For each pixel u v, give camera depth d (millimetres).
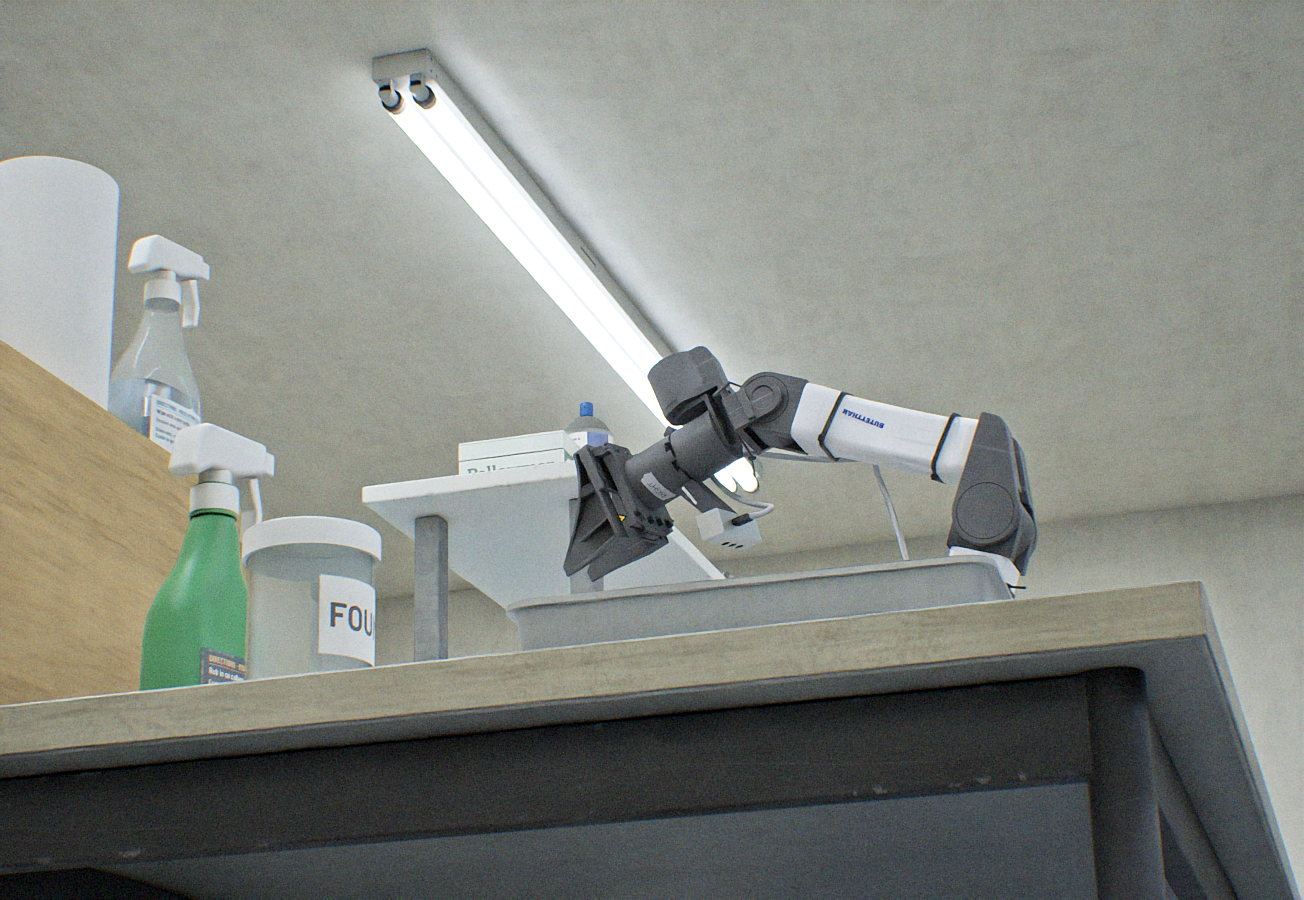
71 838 1296
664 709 1213
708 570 2921
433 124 4420
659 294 5304
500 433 6113
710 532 2304
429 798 1243
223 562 1603
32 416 1762
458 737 1249
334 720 1228
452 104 4349
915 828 1536
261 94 4391
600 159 4675
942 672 1157
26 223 1942
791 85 4411
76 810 1300
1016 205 4920
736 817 1485
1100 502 6773
